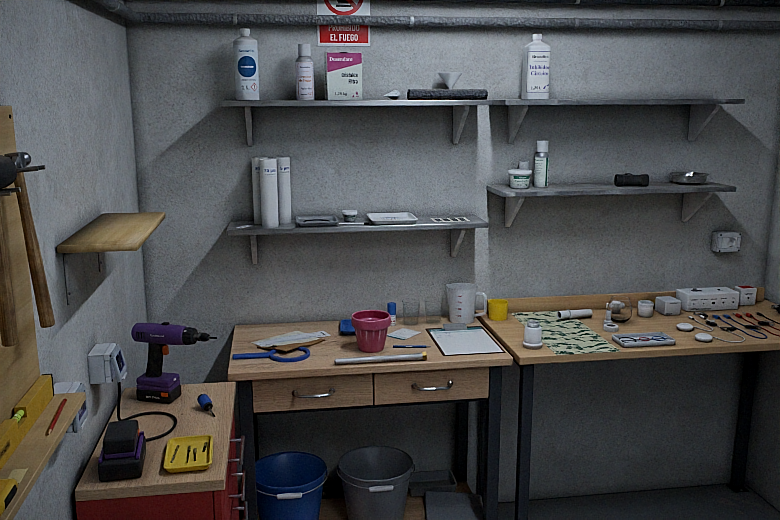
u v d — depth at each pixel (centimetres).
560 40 300.2
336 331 295.6
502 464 335.6
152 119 283.0
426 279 312.4
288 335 289.4
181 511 186.1
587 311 304.6
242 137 289.3
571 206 315.4
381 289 310.3
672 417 343.9
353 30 287.1
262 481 292.7
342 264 305.6
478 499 304.5
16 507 114.9
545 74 285.9
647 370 336.9
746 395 338.8
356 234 303.9
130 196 272.1
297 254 302.0
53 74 180.1
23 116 157.1
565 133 308.4
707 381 342.8
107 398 224.6
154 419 220.4
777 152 324.5
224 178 291.5
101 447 203.0
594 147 311.6
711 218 326.3
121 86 262.6
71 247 176.8
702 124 305.8
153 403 231.9
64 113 188.5
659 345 271.1
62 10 190.0
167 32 277.5
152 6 274.9
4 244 124.9
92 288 211.0
